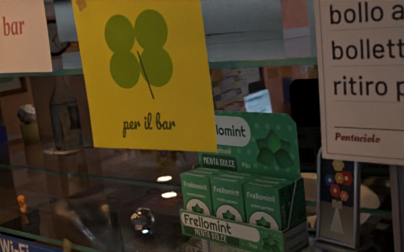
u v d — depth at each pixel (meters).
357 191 0.701
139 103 0.687
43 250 0.886
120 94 0.703
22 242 0.918
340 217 0.724
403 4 0.480
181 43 0.629
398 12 0.484
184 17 0.620
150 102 0.675
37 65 0.791
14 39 0.814
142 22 0.657
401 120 0.500
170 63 0.645
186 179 0.824
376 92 0.509
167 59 0.646
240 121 0.791
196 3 0.607
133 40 0.671
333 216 0.732
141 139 0.695
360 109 0.521
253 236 0.750
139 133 0.695
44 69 0.783
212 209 0.801
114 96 0.711
